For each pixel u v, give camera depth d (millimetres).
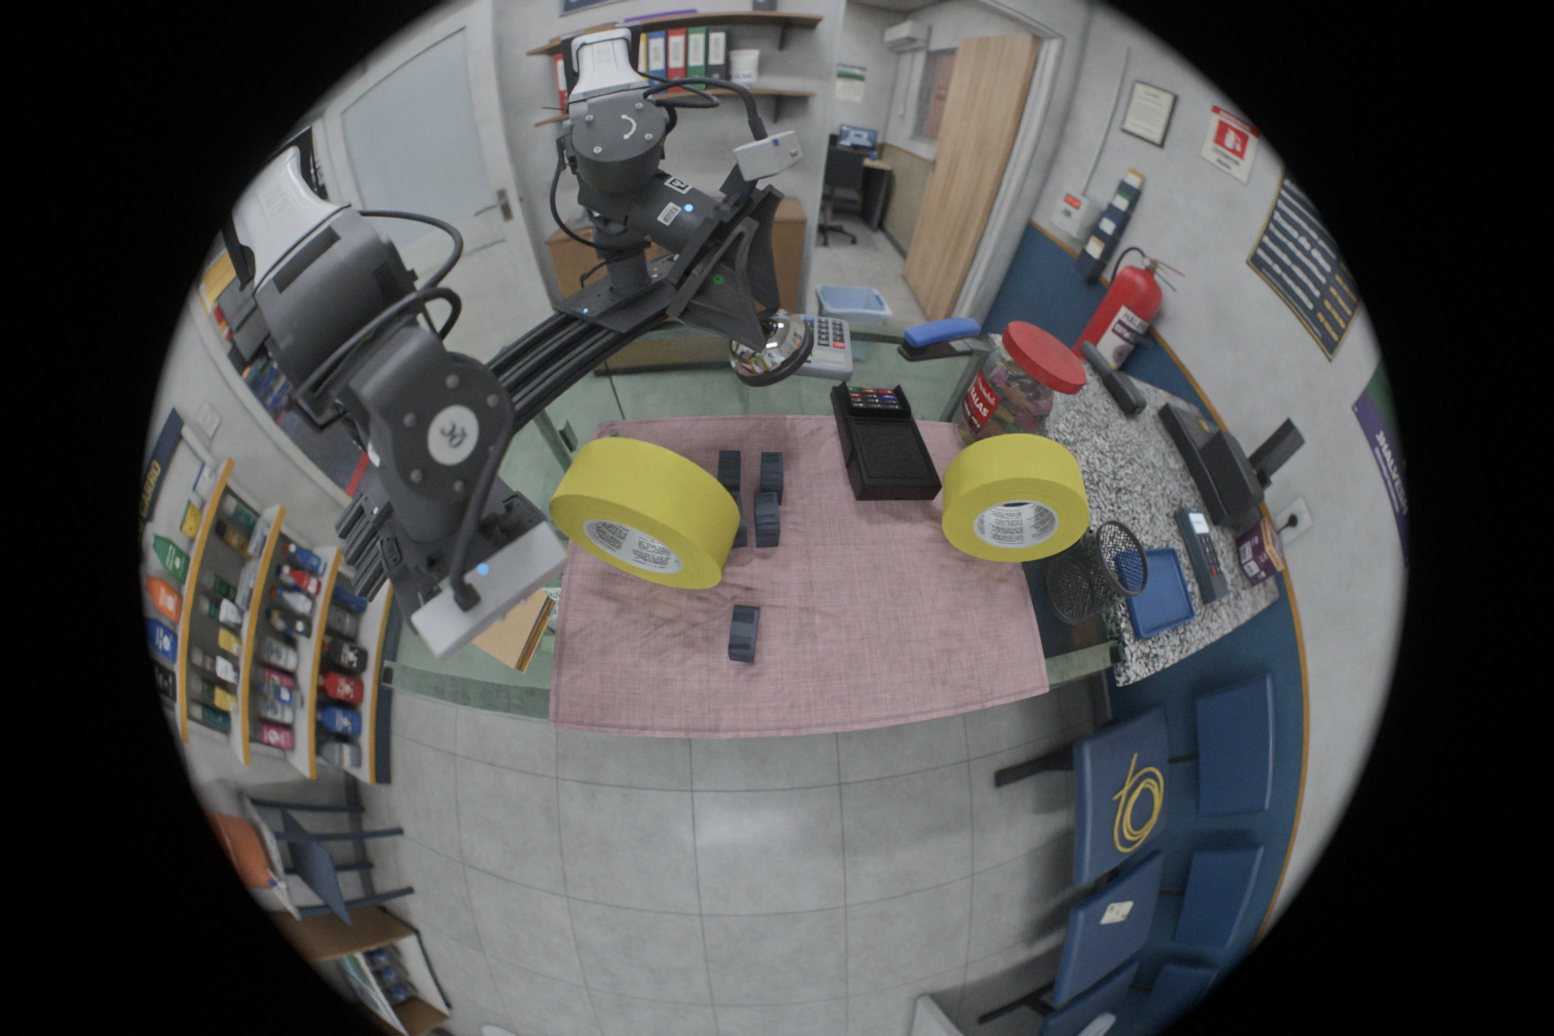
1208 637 336
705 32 437
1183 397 710
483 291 1195
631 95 116
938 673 321
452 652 144
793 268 1305
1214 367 551
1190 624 347
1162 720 681
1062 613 341
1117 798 594
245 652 296
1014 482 266
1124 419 533
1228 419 544
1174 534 418
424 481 110
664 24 392
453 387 107
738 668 316
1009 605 353
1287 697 278
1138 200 556
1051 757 1009
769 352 314
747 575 355
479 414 124
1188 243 452
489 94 399
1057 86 459
